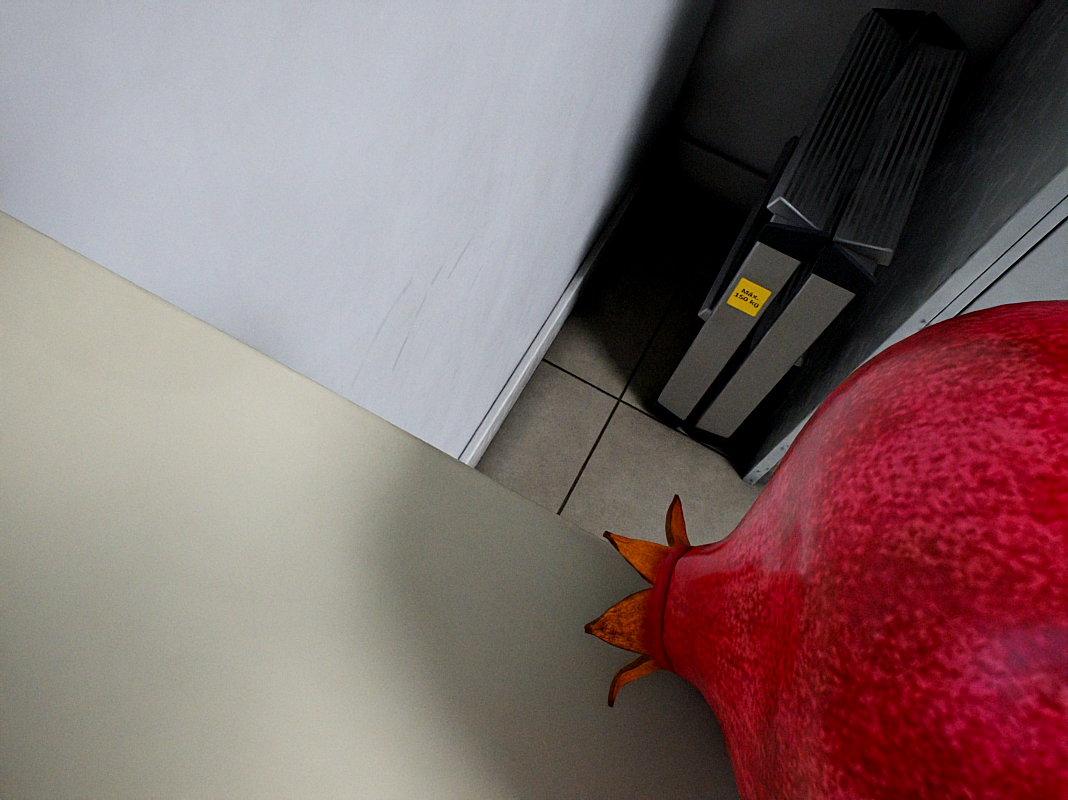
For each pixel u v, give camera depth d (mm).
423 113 387
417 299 524
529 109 549
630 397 1217
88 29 188
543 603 141
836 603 78
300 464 147
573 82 625
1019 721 65
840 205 1128
